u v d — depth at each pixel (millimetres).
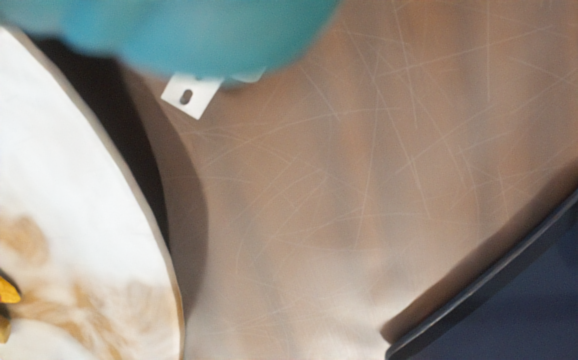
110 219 145
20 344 196
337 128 151
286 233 171
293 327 196
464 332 179
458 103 146
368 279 182
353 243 174
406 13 132
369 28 134
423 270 181
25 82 119
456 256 178
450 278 183
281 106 147
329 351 204
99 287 167
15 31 110
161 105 146
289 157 156
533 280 165
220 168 158
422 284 184
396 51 138
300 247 174
